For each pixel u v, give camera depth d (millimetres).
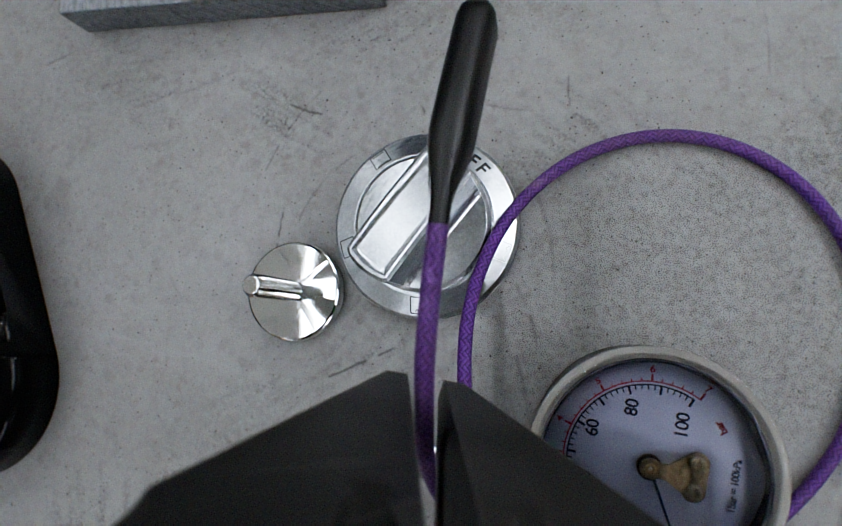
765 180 166
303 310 185
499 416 107
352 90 195
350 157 192
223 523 65
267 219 196
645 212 171
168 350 198
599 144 172
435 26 191
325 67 197
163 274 202
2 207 207
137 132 210
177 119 207
